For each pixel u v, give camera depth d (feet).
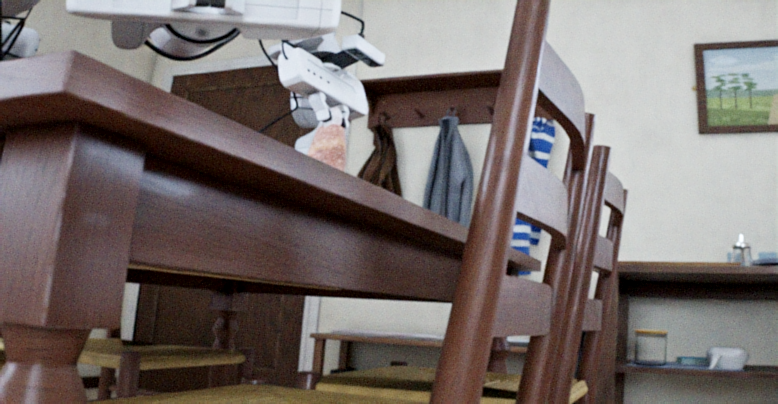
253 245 2.169
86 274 1.448
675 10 9.369
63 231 1.393
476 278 1.656
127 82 1.378
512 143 1.713
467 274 1.672
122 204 1.550
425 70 10.622
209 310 11.052
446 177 9.635
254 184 2.106
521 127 1.725
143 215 1.721
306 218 2.475
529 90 1.744
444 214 9.500
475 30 10.466
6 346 1.408
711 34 9.105
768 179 8.425
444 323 9.582
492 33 10.347
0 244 1.436
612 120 9.365
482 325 1.638
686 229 8.675
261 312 10.689
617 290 7.025
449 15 10.696
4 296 1.397
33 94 1.261
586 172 2.830
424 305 9.752
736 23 9.005
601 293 4.330
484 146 9.974
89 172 1.460
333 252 2.661
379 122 10.387
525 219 1.977
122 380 4.060
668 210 8.814
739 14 9.016
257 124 11.553
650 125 9.154
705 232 8.577
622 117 9.323
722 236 8.487
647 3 9.545
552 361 2.692
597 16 9.785
